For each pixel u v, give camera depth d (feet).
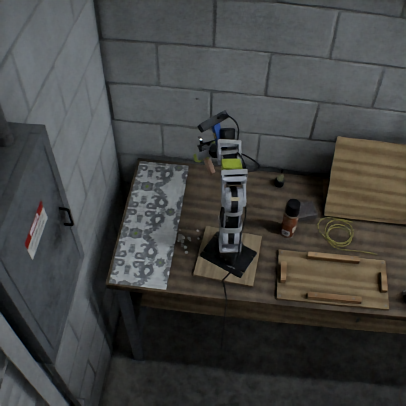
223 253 6.288
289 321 8.461
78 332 6.470
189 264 6.479
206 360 8.667
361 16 5.346
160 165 7.443
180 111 6.802
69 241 4.686
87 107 5.897
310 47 5.759
